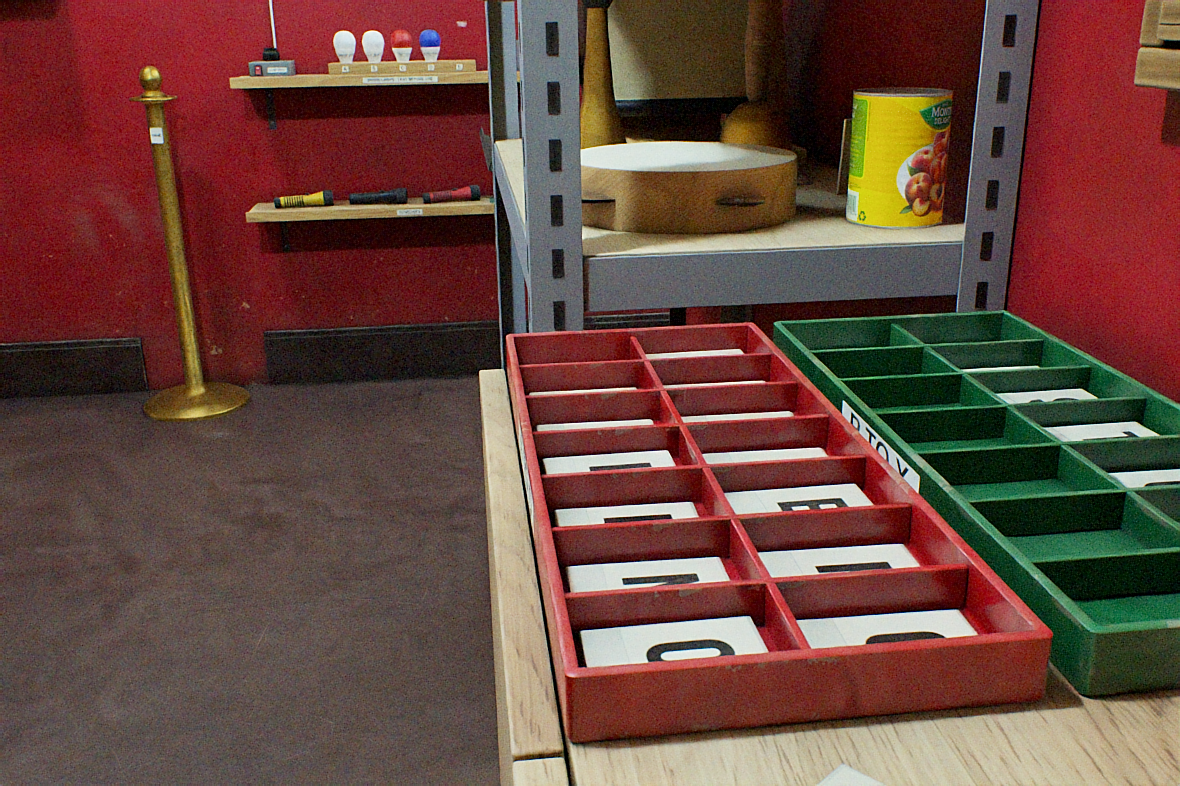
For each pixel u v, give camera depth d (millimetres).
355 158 3259
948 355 727
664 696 374
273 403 3278
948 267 830
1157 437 568
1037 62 780
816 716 384
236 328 3382
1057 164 762
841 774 355
